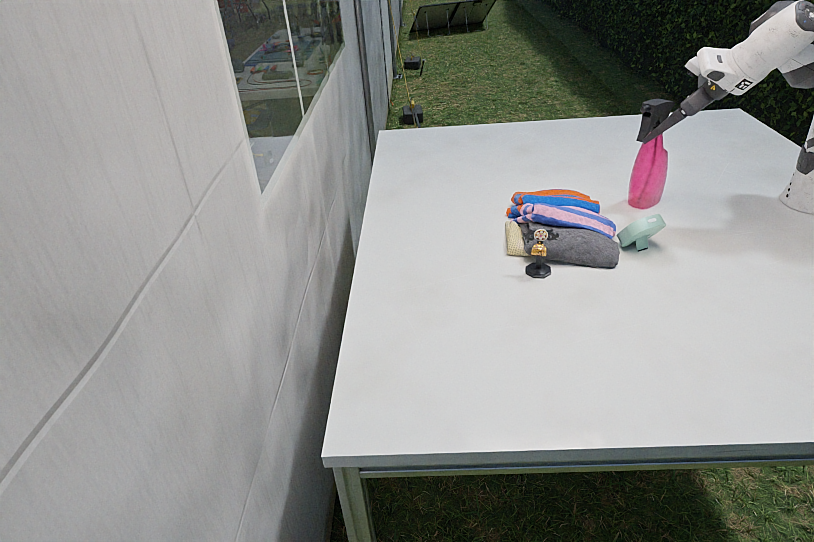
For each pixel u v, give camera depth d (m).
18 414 0.433
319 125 1.689
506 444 0.845
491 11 8.906
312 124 1.579
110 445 0.548
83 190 0.530
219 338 0.836
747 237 1.285
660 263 1.221
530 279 1.204
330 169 1.833
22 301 0.442
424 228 1.428
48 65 0.491
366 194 2.837
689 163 1.646
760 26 1.082
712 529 1.535
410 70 6.069
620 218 1.400
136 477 0.590
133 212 0.617
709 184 1.523
